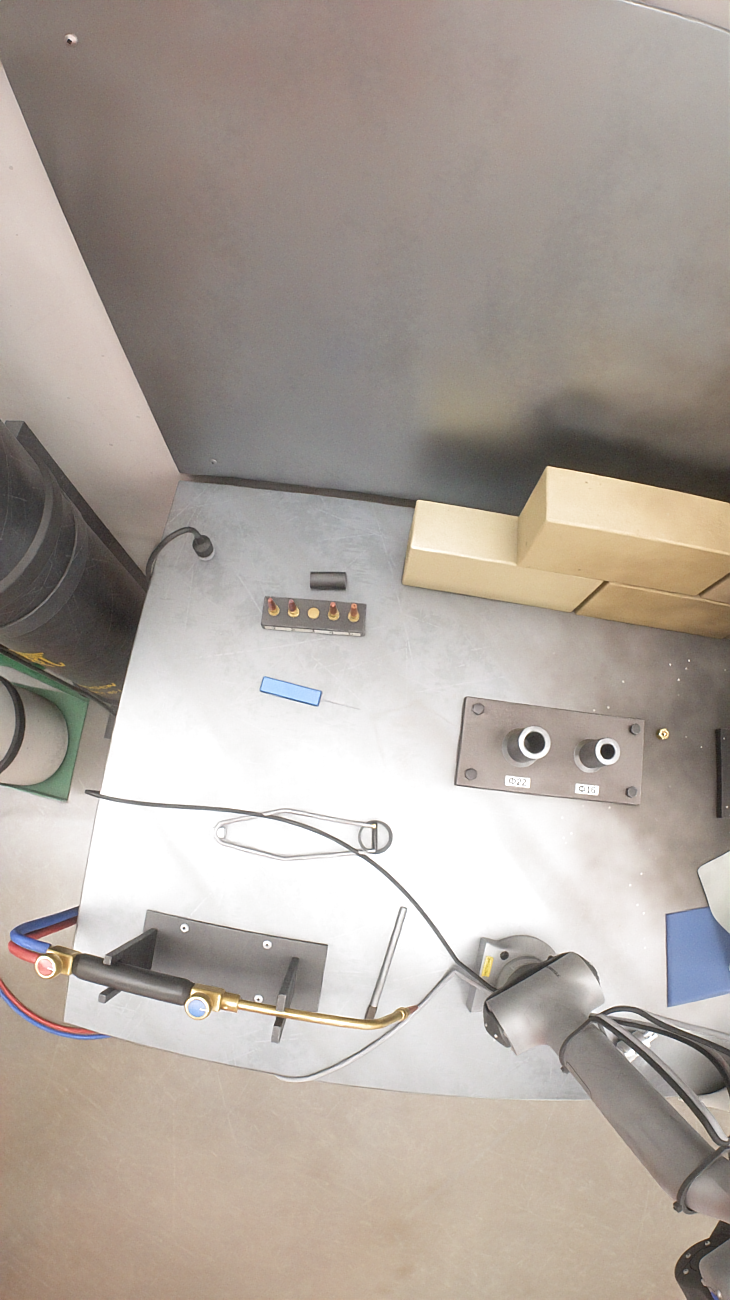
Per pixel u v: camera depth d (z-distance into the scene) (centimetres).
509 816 68.1
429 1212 113.4
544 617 75.3
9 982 130.3
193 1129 120.4
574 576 64.9
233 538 78.5
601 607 71.5
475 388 56.0
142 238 42.3
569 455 63.6
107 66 27.4
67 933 134.9
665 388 50.0
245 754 70.3
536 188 33.9
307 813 66.8
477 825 67.8
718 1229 34.3
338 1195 115.2
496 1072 59.0
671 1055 58.7
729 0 18.4
